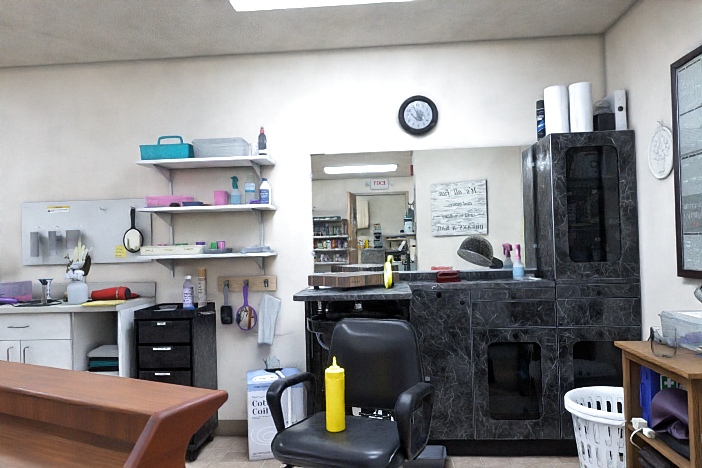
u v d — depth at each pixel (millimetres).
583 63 3232
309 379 2214
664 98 2545
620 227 2866
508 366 3180
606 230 3191
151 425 1047
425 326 2924
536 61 3253
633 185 2852
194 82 3416
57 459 1075
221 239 3385
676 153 2408
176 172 3415
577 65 3234
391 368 2142
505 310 2892
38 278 3474
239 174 3383
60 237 3449
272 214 3363
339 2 2535
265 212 3366
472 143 3274
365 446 1807
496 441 2933
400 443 1814
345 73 3342
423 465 2789
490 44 3276
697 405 1686
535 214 3224
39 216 3464
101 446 1140
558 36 3242
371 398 2167
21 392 1288
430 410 2023
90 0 2607
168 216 3360
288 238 3352
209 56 3412
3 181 3504
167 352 2953
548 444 2911
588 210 3064
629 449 2162
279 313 3348
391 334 2165
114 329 3411
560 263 2874
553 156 2887
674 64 2401
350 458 1775
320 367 2963
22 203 3475
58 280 3463
